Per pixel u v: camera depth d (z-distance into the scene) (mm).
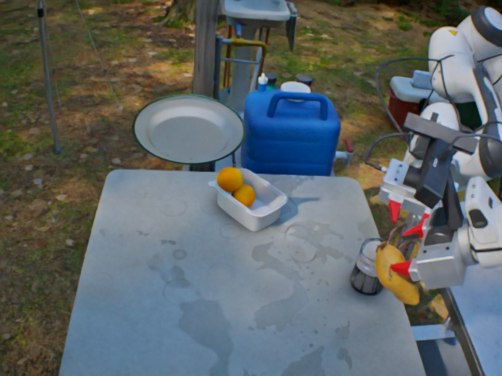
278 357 950
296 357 953
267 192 1306
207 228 1237
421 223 741
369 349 978
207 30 2031
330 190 1407
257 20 2423
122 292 1046
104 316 989
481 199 585
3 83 3384
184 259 1145
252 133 1503
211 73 2162
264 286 1099
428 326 1768
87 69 3633
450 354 1533
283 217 1295
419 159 827
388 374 929
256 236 1229
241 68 2737
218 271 1124
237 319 1019
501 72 1057
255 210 1308
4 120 2961
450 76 964
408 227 1386
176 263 1132
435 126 725
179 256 1151
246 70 2748
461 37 1010
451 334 1726
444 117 875
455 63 965
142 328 976
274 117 1483
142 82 3495
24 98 3211
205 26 2019
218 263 1144
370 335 1007
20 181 2473
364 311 1060
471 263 632
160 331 975
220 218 1271
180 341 961
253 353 953
